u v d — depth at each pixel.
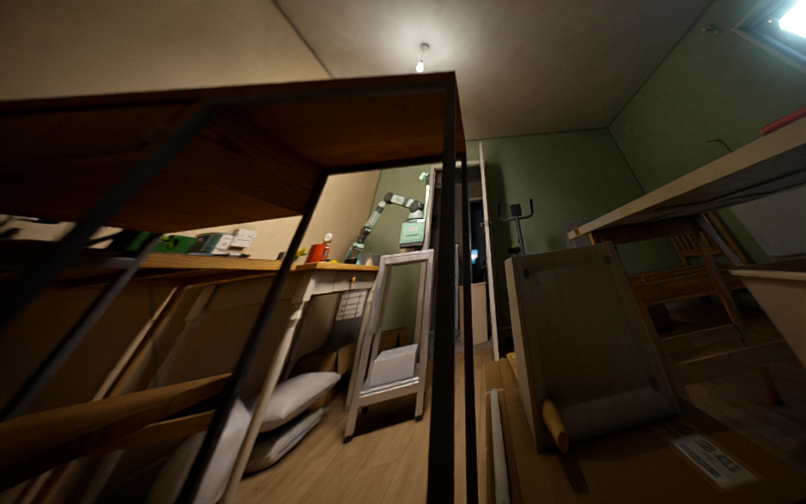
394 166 0.831
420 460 0.949
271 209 0.639
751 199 0.985
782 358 0.805
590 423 0.527
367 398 1.241
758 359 0.802
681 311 2.382
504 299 2.487
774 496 0.346
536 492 0.412
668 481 0.393
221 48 1.361
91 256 0.561
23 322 0.732
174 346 1.027
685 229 1.205
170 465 0.871
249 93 0.490
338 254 2.346
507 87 2.937
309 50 2.103
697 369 0.781
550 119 3.737
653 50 2.745
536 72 2.782
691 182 0.593
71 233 0.299
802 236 1.439
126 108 0.446
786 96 1.786
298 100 0.493
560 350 0.606
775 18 1.898
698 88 2.480
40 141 0.390
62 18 0.835
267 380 0.965
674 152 2.830
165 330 1.053
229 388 0.471
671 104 2.831
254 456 1.059
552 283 0.705
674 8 2.293
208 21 1.302
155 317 1.024
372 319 1.451
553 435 0.458
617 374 0.580
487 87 2.885
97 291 0.875
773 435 0.797
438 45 2.273
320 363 1.678
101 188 0.422
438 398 0.216
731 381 1.125
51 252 0.285
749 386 1.067
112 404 0.420
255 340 0.520
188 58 1.200
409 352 1.433
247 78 1.508
